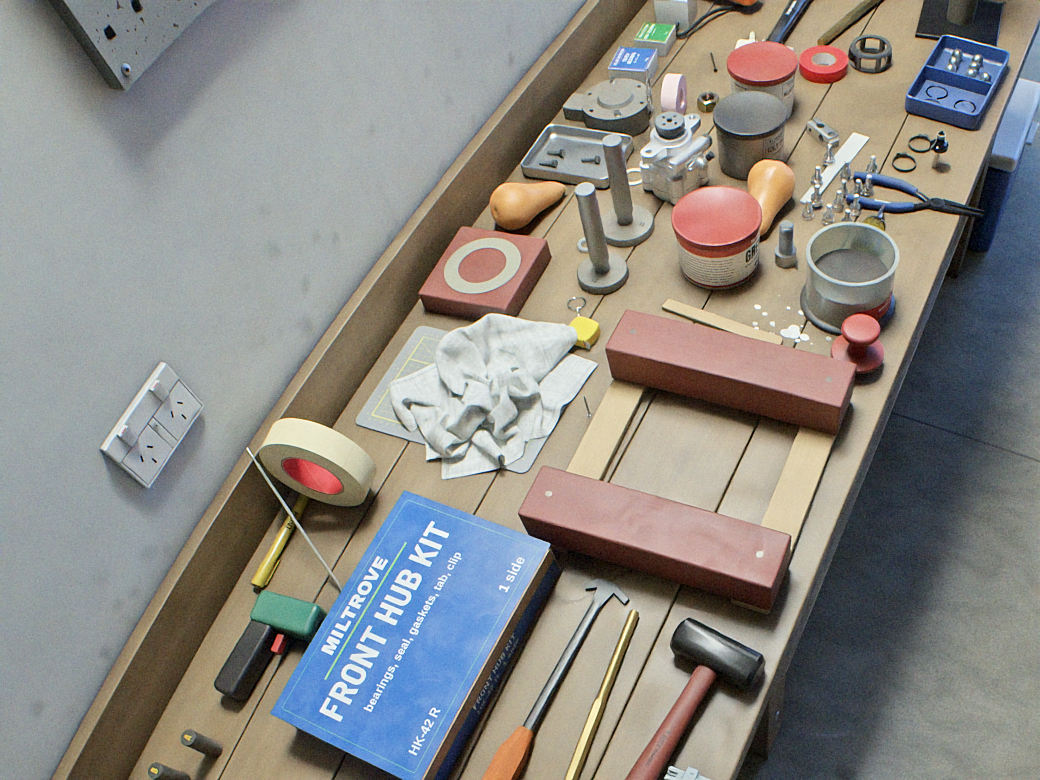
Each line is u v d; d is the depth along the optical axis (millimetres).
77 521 765
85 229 655
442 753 863
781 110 1094
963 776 1793
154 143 680
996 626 1893
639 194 1162
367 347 1059
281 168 827
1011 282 2202
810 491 978
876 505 1999
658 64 1258
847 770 1809
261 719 937
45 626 770
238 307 856
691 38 1283
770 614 946
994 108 1198
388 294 1054
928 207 1131
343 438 916
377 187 976
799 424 1002
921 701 1847
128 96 639
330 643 895
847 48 1258
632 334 991
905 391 2098
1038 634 1882
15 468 680
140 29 607
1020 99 2000
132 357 754
